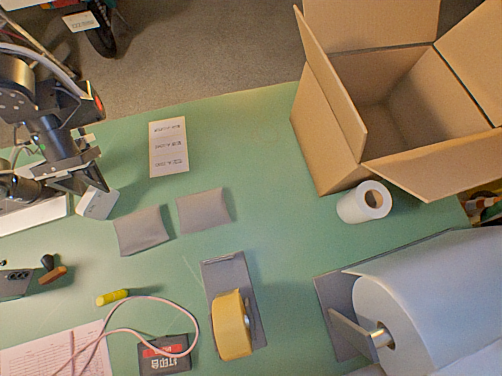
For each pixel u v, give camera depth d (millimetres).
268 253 474
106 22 1518
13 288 401
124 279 447
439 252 322
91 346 400
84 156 358
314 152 480
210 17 1982
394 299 259
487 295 240
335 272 451
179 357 390
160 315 426
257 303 439
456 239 357
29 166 515
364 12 374
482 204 1101
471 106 388
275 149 559
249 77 1723
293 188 525
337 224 498
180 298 439
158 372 380
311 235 489
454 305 238
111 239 475
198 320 425
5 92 244
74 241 470
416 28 404
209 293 424
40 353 392
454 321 227
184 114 590
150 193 513
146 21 1956
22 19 1980
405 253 387
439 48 419
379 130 584
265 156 552
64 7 1219
